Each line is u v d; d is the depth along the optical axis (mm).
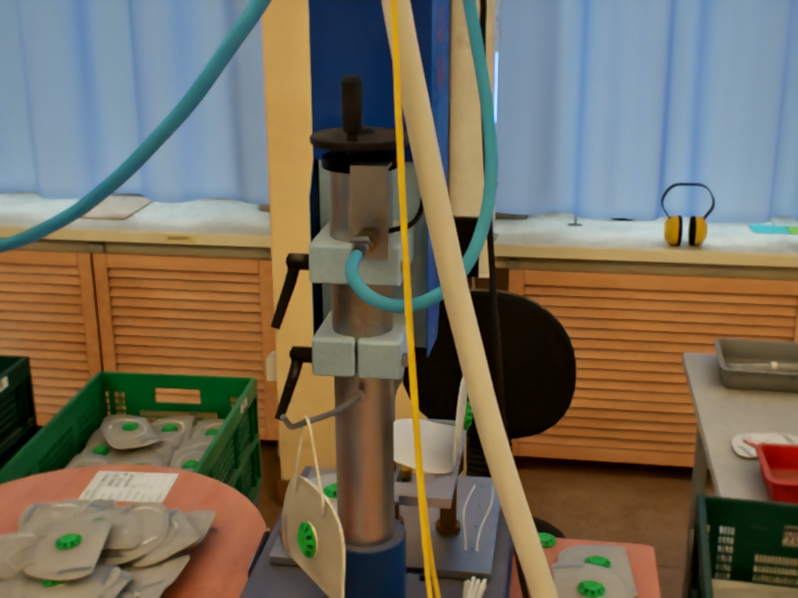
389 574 1309
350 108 1118
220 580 1629
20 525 1756
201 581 1627
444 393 2419
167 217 3585
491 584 1423
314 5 1213
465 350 1000
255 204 3757
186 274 3451
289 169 2991
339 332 1228
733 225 3460
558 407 2362
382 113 1240
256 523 1788
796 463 1988
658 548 3091
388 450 1278
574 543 1725
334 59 1229
